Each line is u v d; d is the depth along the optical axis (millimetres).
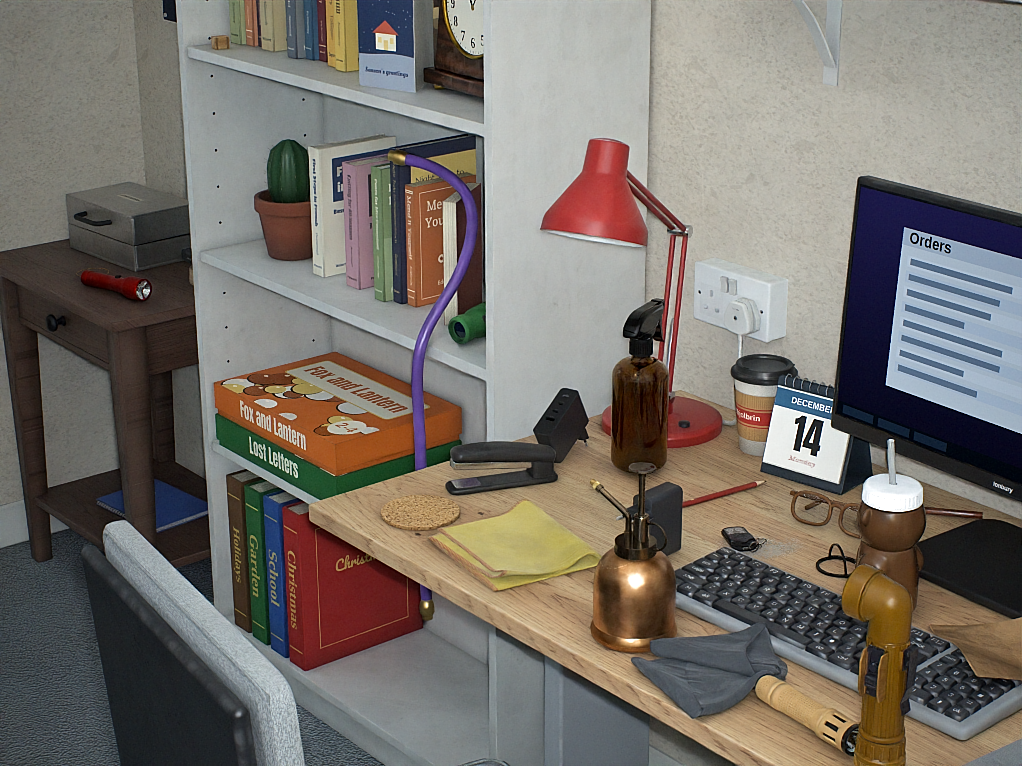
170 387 4015
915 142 2361
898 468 2504
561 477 2476
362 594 3340
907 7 2325
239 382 3319
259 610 3386
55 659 3534
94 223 3624
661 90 2699
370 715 3161
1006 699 1889
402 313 2922
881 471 2490
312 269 3150
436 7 2904
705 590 2121
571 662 2030
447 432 3193
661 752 3033
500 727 2854
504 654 2818
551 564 2209
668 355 2631
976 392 2148
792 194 2545
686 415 2630
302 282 3080
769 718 1890
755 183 2594
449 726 3126
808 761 1813
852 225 2264
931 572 2175
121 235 3623
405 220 2924
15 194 3812
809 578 2189
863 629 2019
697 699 1900
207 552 3635
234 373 3373
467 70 2709
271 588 3332
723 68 2594
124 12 3859
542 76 2566
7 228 3820
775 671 1941
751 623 2048
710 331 2731
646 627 2010
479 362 2705
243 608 3433
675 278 2764
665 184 2736
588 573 2204
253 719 1653
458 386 3205
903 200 2193
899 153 2385
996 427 2132
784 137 2533
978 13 2245
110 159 3927
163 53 3811
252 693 1646
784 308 2596
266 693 1628
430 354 2777
